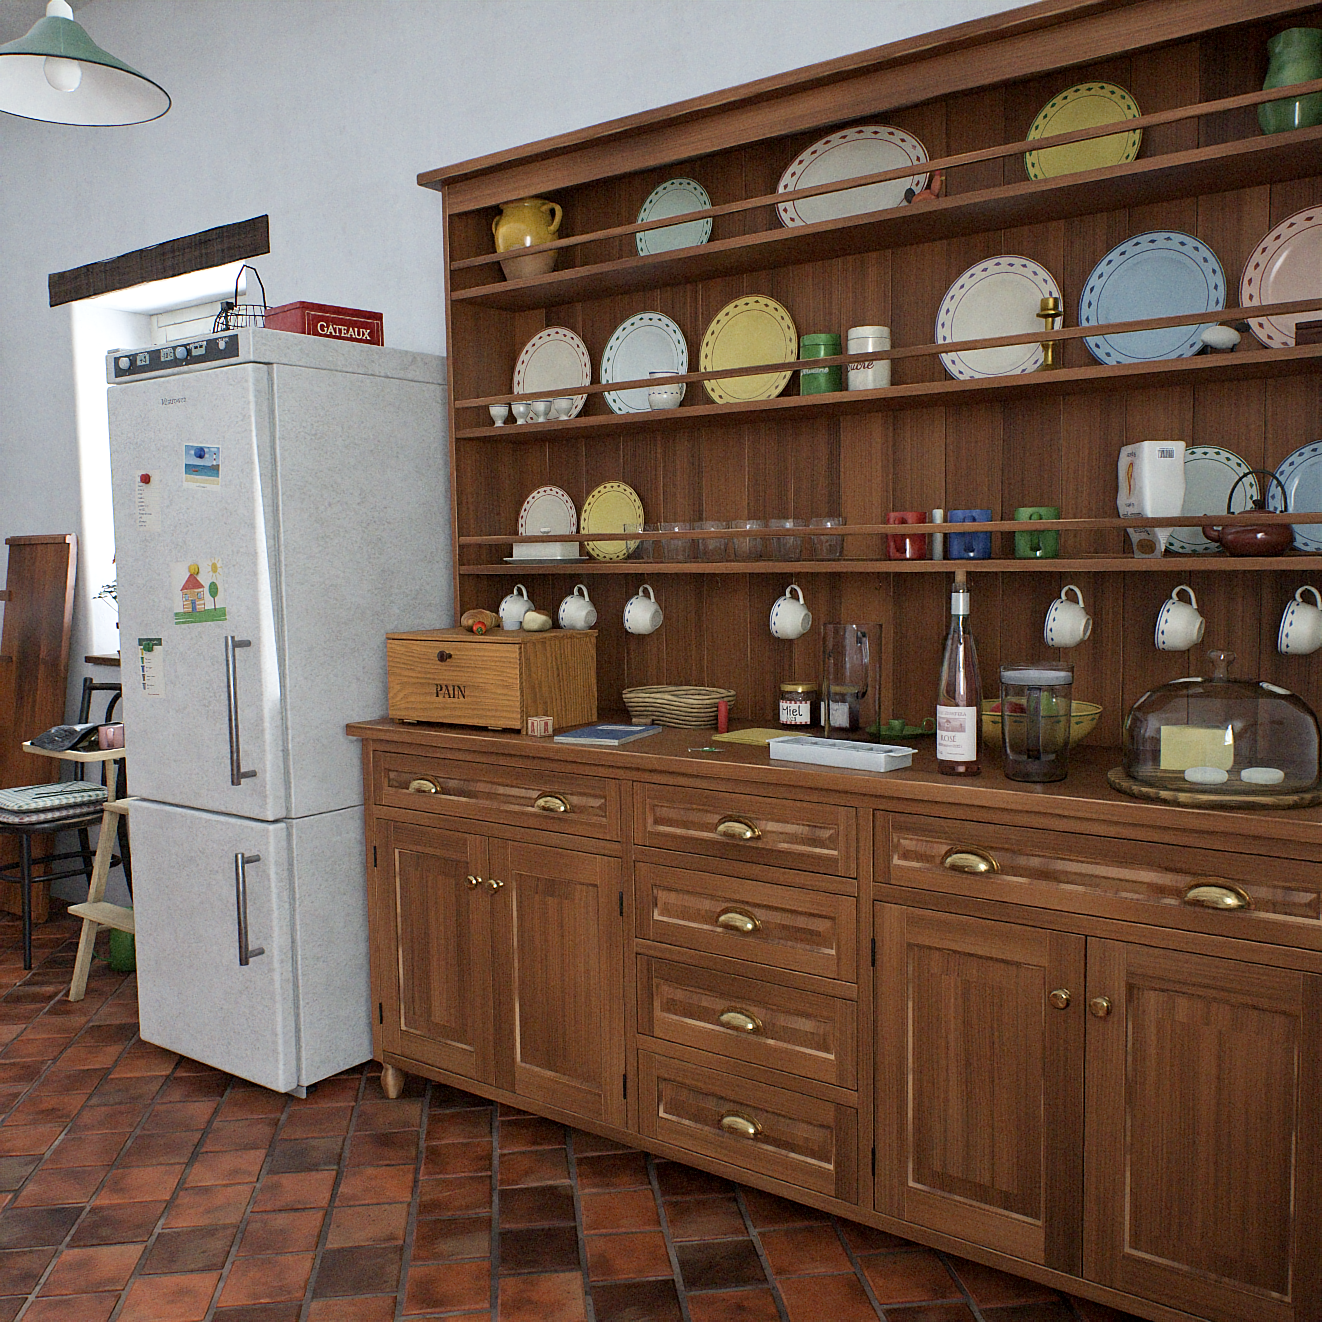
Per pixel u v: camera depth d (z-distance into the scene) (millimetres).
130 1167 2739
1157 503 2188
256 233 3889
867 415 2706
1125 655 2423
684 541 3016
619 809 2540
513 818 2717
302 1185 2637
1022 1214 2102
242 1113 2988
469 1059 2858
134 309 4675
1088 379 2216
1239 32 2223
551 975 2688
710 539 2971
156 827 3215
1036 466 2497
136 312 4732
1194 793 1880
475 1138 2842
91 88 2218
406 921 2955
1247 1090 1868
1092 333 2193
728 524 2938
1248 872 1843
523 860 2709
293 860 2994
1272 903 1829
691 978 2465
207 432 2957
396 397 3182
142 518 3144
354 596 3100
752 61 2819
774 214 2802
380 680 3175
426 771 2869
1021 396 2451
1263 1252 1874
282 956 2971
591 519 3160
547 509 3252
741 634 2940
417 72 3436
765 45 2797
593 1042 2637
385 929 2995
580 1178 2647
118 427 3177
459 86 3349
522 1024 2759
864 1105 2255
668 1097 2527
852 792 2220
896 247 2631
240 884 2922
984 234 2523
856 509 2739
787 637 2686
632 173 3002
